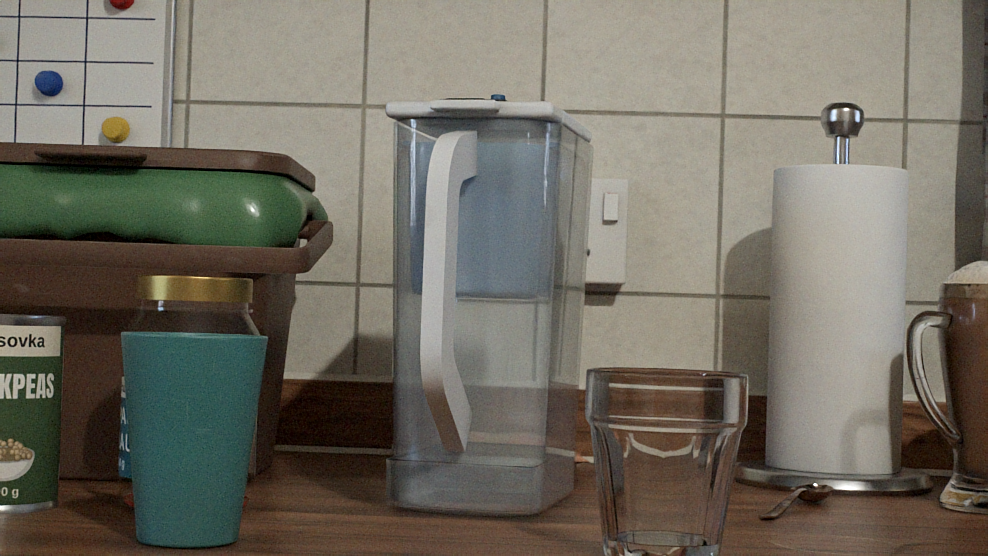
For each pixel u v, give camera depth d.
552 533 0.853
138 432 0.760
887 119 1.272
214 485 0.759
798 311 1.128
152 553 0.741
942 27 1.271
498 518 0.908
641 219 1.281
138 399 0.758
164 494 0.755
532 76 1.288
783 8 1.279
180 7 1.305
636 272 1.280
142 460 0.760
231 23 1.302
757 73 1.278
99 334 1.019
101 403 1.022
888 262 1.122
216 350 0.751
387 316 1.290
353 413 1.279
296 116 1.297
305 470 1.136
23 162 1.008
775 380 1.147
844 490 1.087
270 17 1.301
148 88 1.298
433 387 0.850
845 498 1.070
